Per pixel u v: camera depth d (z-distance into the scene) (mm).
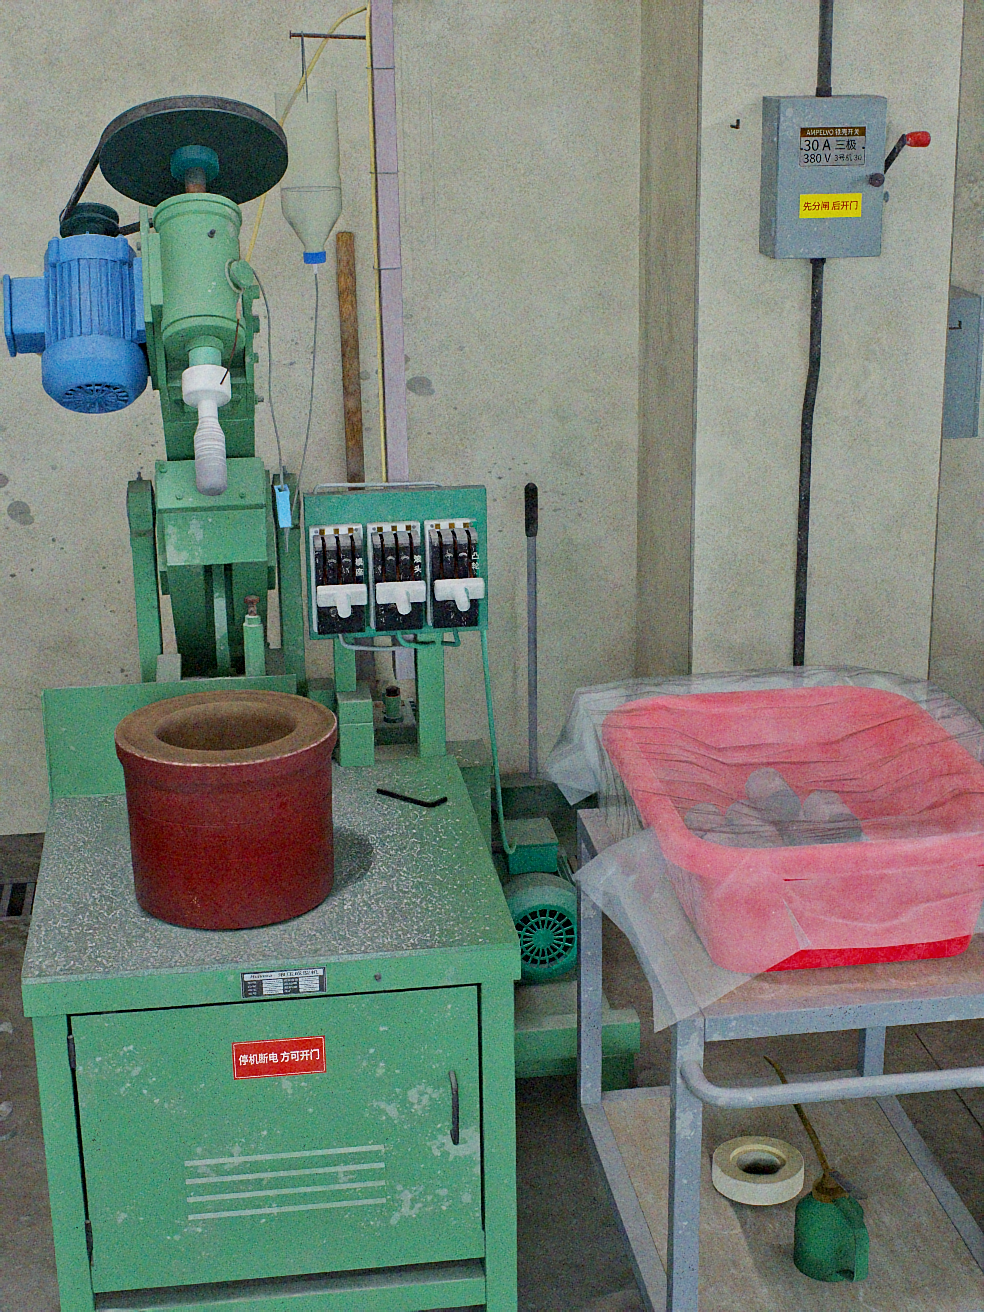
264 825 2399
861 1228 2377
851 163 3479
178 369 2614
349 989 2387
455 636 2900
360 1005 2400
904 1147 2723
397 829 2727
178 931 2436
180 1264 2484
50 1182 2418
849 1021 2200
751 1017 2182
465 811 2784
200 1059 2393
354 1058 2421
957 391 3874
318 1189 2466
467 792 2850
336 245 3958
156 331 2530
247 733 2569
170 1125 2414
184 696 2583
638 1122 2794
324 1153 2451
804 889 2216
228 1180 2443
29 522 4066
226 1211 2461
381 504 2853
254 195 2633
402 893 2532
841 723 2675
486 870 2595
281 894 2438
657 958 2308
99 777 2848
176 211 2470
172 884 2426
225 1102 2415
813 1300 2406
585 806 4348
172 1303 2508
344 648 2938
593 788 4337
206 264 2450
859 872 2179
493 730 3067
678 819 2259
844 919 2245
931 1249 2500
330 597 2770
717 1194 2623
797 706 2666
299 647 3006
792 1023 2191
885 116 3463
